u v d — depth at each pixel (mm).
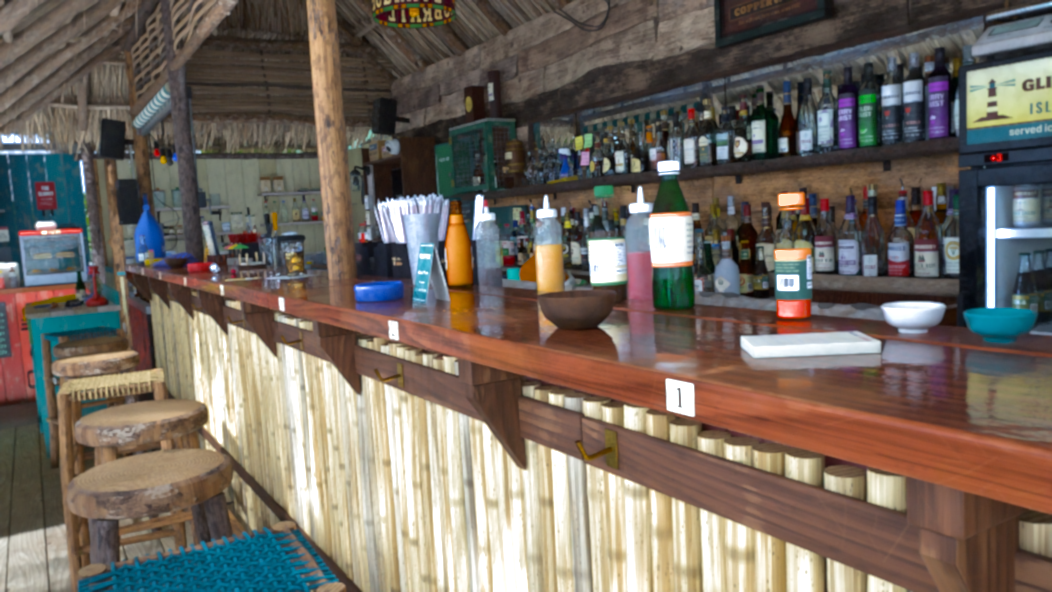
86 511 1673
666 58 4189
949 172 2965
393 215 2348
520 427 1252
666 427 991
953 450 536
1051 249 2307
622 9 4460
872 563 731
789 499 807
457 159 5819
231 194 9518
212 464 1826
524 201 5505
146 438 2267
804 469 806
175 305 4250
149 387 2901
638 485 1038
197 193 4655
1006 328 813
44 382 4952
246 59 6765
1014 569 622
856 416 599
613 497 1081
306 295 1909
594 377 877
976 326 833
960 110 2172
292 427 2460
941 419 562
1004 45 2094
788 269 1063
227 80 6521
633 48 4397
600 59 4642
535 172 5096
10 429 5828
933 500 585
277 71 6711
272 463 2741
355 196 9697
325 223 2445
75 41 4805
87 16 4255
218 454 1906
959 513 569
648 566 1052
